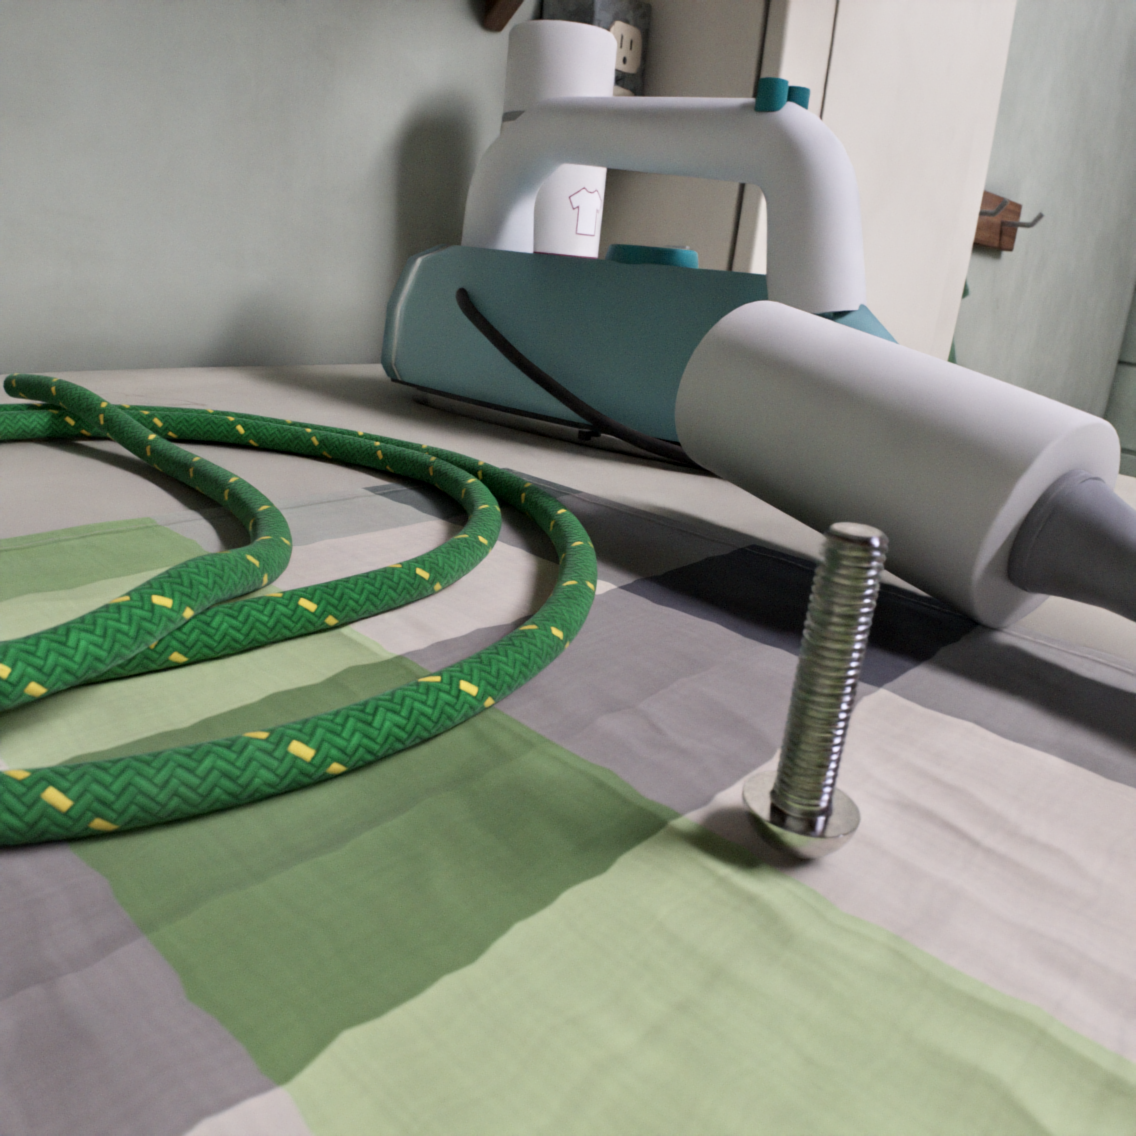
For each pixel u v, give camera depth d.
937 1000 0.101
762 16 0.565
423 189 0.586
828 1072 0.091
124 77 0.439
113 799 0.113
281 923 0.105
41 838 0.111
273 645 0.173
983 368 1.451
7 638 0.167
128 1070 0.084
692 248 0.628
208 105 0.473
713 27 0.588
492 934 0.106
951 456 0.196
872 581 0.112
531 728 0.152
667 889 0.116
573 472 0.340
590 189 0.543
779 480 0.234
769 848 0.127
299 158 0.519
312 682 0.160
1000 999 0.102
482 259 0.431
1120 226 1.848
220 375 0.477
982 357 1.434
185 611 0.152
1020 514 0.191
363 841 0.120
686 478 0.347
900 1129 0.085
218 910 0.106
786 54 0.564
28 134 0.415
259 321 0.529
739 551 0.259
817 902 0.117
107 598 0.188
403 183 0.574
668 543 0.261
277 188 0.515
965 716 0.172
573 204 0.539
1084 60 1.428
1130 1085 0.091
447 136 0.588
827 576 0.113
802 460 0.225
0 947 0.096
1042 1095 0.089
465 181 0.608
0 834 0.109
